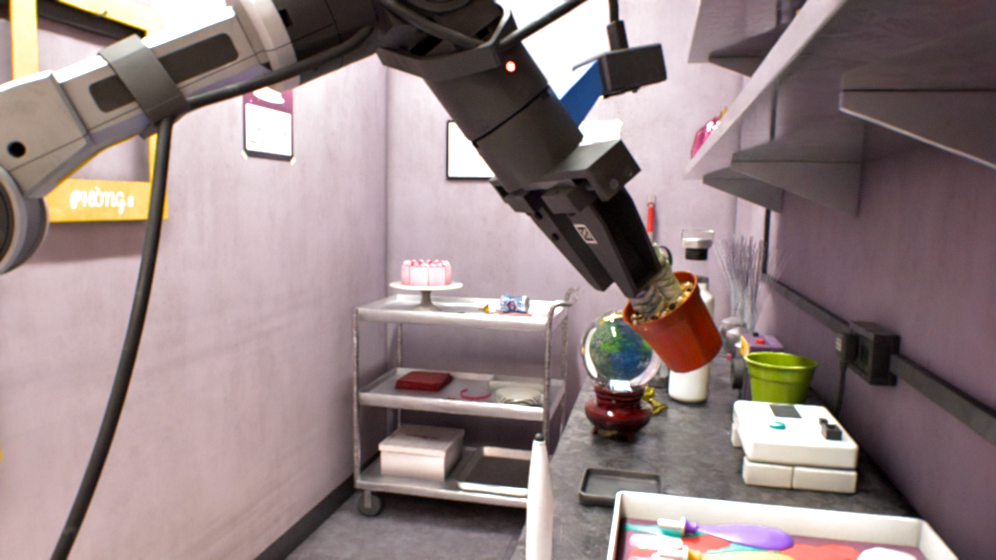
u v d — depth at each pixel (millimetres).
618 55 401
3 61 1276
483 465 2944
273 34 321
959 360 724
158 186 293
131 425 1657
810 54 357
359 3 338
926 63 368
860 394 1066
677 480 904
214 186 1938
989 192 672
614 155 347
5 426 1317
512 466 2939
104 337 1562
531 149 384
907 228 896
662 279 440
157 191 292
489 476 2825
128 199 1567
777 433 896
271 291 2259
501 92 372
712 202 2876
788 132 716
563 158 388
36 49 1306
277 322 2304
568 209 382
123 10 1521
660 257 434
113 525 1608
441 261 2868
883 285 982
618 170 349
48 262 1403
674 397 1277
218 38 317
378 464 2933
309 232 2492
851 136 735
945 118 446
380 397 2688
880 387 974
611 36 416
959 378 722
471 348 3183
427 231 3168
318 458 2636
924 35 310
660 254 438
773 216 1944
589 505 824
